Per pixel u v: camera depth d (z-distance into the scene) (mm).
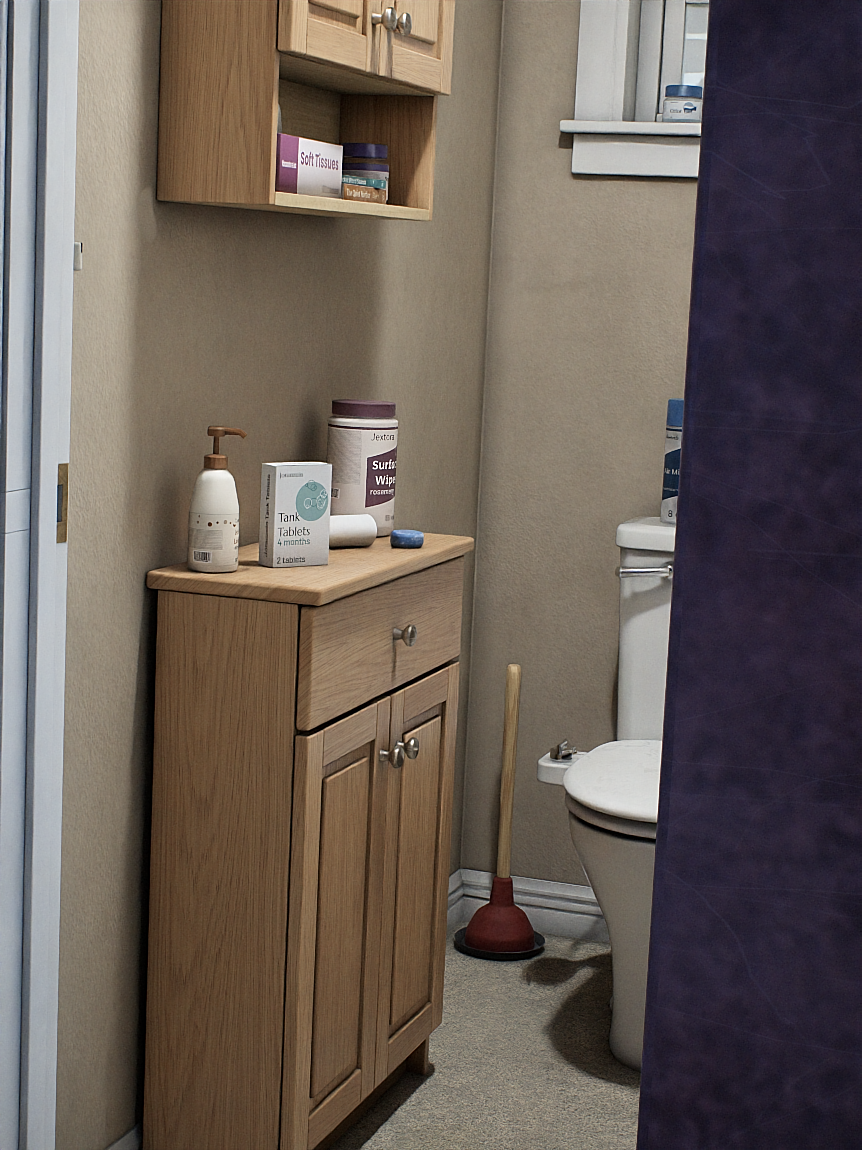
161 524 2633
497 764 3898
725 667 557
